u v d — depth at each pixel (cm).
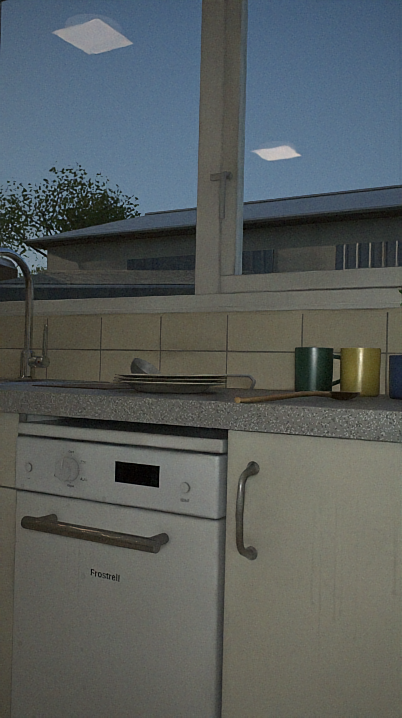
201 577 110.0
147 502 115.1
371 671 97.2
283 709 103.8
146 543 108.2
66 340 202.7
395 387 129.8
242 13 183.1
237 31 183.0
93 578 121.1
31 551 128.6
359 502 98.5
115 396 115.9
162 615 113.6
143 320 188.9
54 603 125.5
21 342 211.9
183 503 111.5
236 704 107.8
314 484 102.0
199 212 187.2
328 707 100.2
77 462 122.9
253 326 171.9
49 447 126.3
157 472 114.1
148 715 114.7
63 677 124.1
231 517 108.9
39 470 127.4
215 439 109.7
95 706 120.3
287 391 158.7
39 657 127.1
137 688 115.9
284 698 103.7
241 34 182.8
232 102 183.3
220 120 184.4
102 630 119.8
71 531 115.9
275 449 105.3
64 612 124.3
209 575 109.3
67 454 124.1
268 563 105.5
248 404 103.2
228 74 184.1
